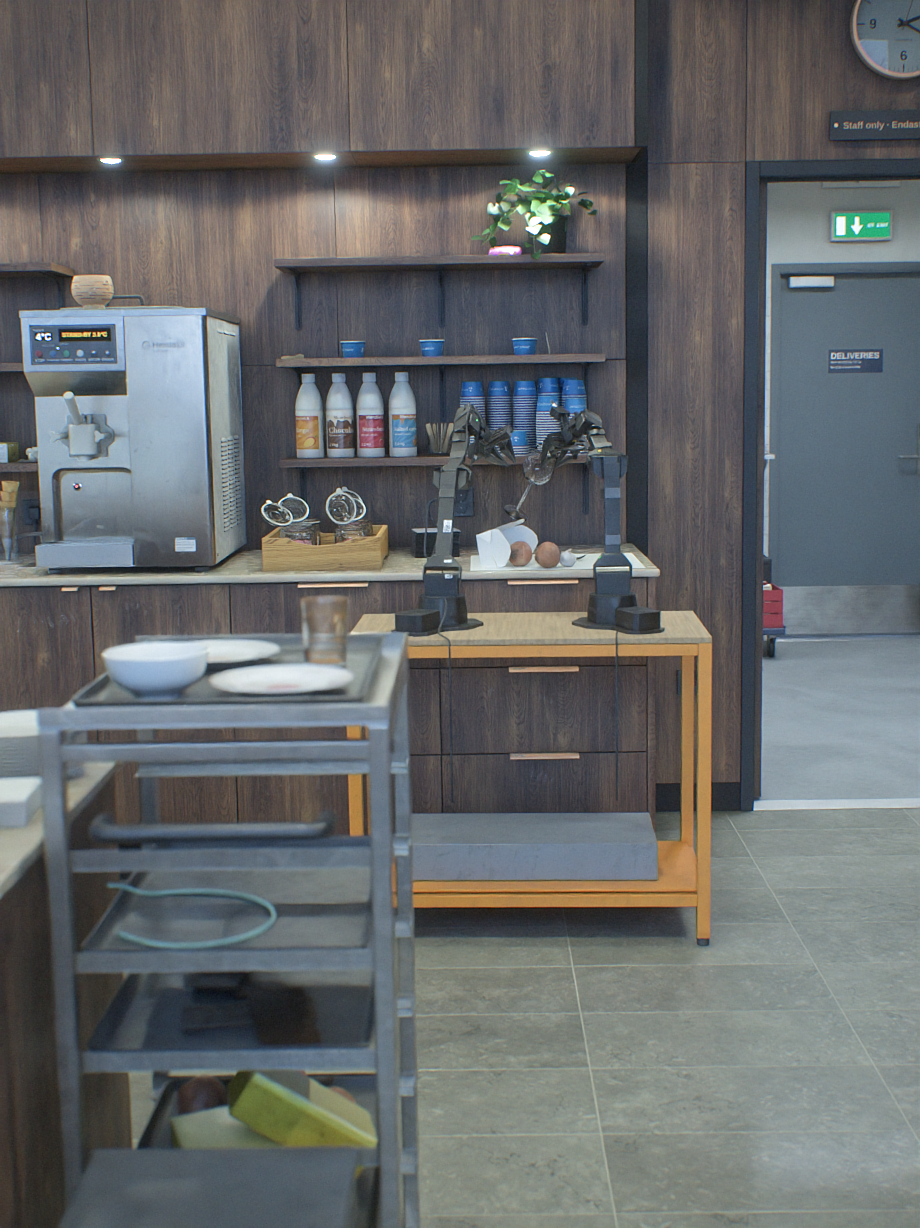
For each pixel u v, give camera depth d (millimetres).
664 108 5114
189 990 2168
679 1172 2953
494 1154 3034
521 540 4757
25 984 1933
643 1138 3089
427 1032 3613
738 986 3858
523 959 4063
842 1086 3302
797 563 8985
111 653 2008
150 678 1937
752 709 5382
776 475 8865
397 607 4599
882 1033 3567
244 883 2225
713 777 5422
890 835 5116
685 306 5201
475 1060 3458
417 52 4745
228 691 2017
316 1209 1712
